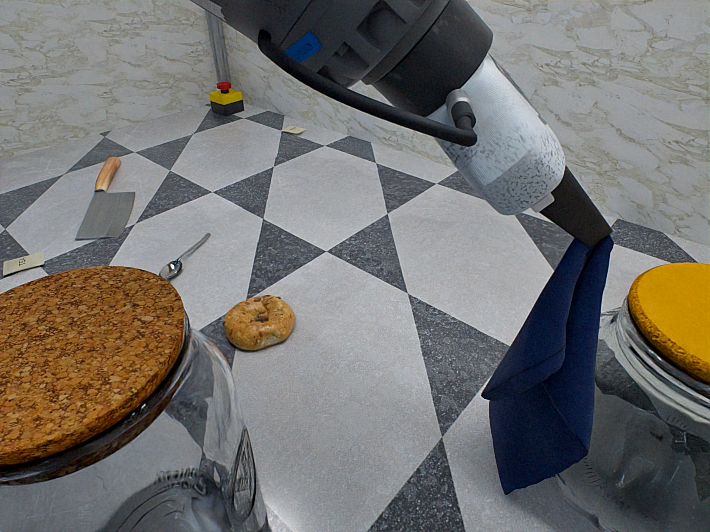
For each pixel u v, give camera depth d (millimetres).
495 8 788
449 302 627
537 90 801
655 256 710
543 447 376
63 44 1062
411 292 646
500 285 656
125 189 924
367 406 490
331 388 510
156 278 262
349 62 198
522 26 771
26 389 198
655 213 762
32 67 1034
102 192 893
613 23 685
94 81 1139
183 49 1277
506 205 202
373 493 413
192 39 1285
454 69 209
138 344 219
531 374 320
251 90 1347
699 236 733
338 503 406
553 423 366
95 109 1165
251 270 693
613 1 673
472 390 505
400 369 531
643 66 683
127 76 1193
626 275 672
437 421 474
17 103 1038
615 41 693
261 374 528
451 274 679
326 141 1128
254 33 202
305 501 408
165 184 940
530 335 317
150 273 266
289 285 662
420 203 860
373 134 1103
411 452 446
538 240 751
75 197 898
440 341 567
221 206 860
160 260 718
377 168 993
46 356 214
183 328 238
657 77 678
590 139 779
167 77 1273
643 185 755
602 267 291
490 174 197
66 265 710
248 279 675
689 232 740
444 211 834
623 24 677
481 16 809
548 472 368
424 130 170
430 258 713
